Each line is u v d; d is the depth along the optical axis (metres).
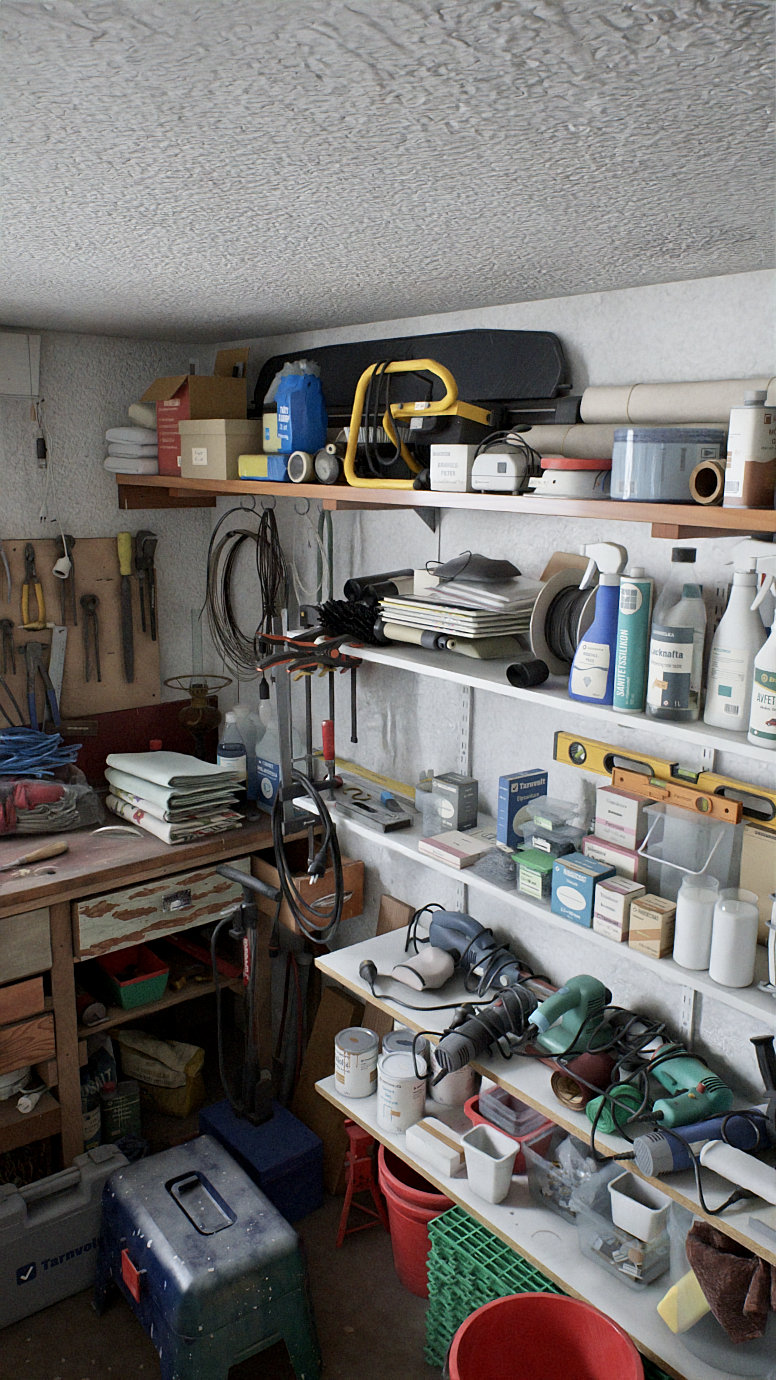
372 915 2.743
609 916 1.742
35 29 0.756
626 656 1.650
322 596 2.736
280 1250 2.036
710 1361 1.724
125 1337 2.216
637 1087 1.833
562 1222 2.031
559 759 2.028
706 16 0.710
